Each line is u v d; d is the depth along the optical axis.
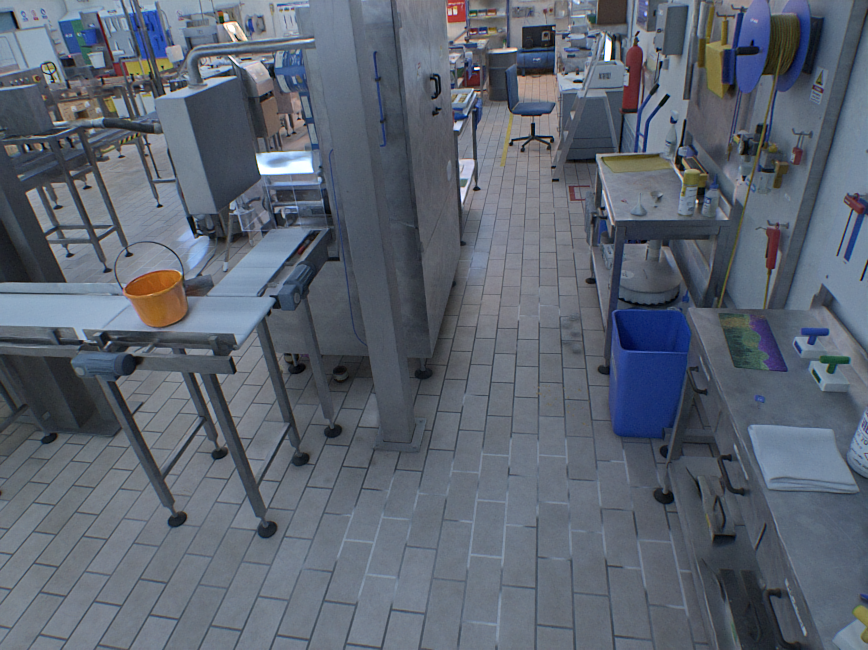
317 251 2.417
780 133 1.877
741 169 2.085
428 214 2.702
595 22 5.596
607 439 2.505
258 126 6.677
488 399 2.806
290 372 3.127
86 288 2.165
